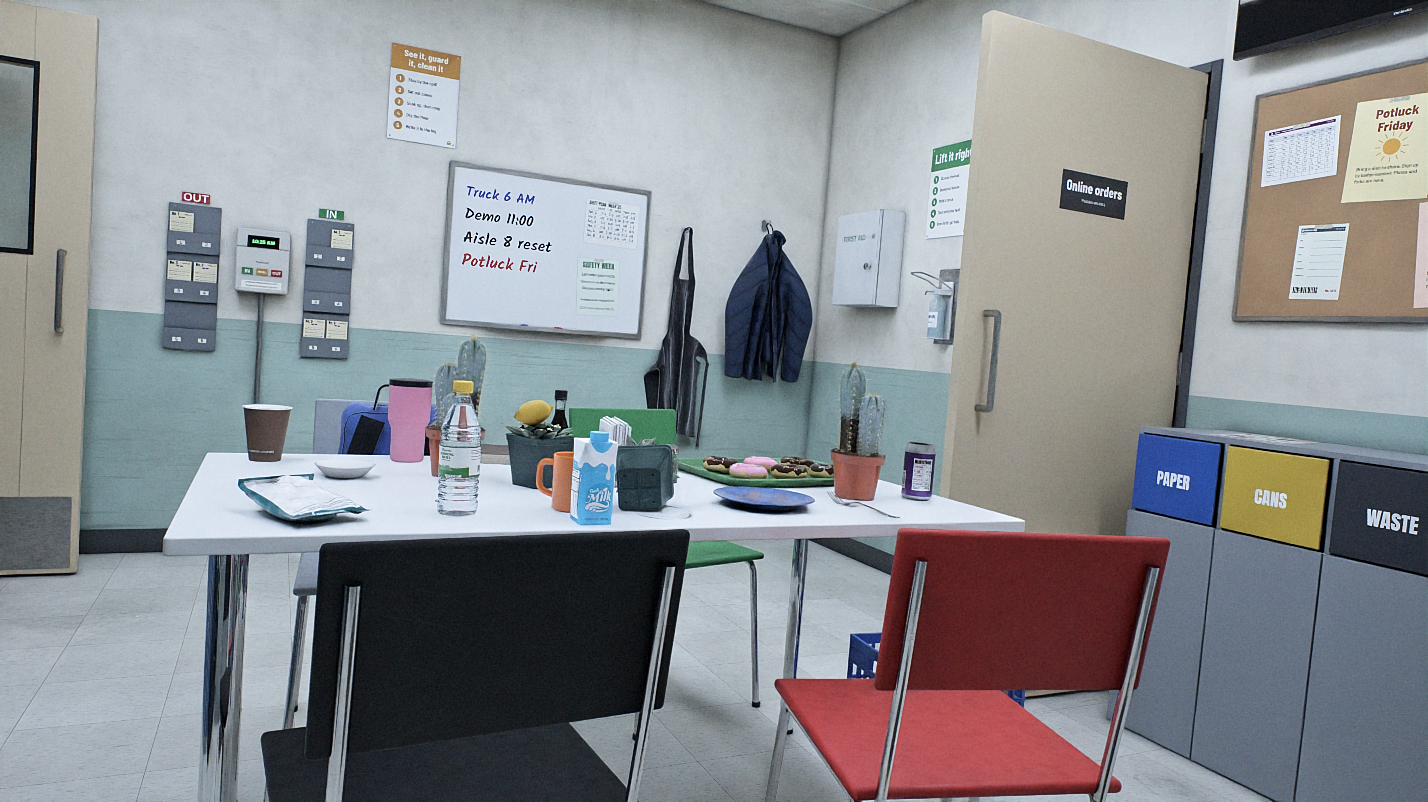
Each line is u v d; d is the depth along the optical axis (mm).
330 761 896
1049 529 2841
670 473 1669
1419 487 2032
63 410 3334
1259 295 2781
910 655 1183
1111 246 2855
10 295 3239
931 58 4285
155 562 3645
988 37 2596
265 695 2464
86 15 3267
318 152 3939
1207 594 2479
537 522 1446
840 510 1775
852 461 1892
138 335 3708
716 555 2547
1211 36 2983
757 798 2106
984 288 2651
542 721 1015
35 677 2466
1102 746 2552
